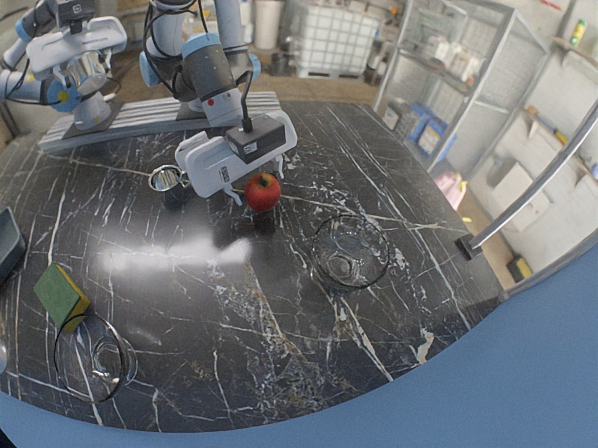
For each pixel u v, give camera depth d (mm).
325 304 326
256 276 340
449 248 437
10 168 325
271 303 314
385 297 346
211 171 313
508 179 1420
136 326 237
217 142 311
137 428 133
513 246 1437
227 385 217
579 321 79
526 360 97
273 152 373
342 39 2820
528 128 1238
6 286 159
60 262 250
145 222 360
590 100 678
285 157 551
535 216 1184
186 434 149
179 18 304
